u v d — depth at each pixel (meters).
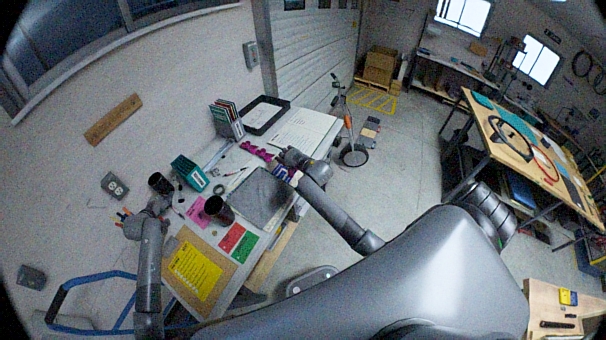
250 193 0.708
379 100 2.956
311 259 1.346
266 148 0.885
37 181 0.166
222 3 0.682
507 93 2.402
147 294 0.247
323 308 0.088
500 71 2.038
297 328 0.079
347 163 1.910
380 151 2.128
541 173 0.834
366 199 1.704
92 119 0.330
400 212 1.603
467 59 2.548
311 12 1.193
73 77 0.218
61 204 0.257
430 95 3.306
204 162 0.825
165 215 0.628
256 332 0.078
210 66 0.731
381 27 3.061
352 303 0.088
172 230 0.589
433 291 0.085
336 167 1.960
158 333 0.206
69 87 0.217
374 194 1.739
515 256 1.126
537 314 0.258
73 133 0.275
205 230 0.604
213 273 0.502
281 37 1.039
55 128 0.208
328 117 1.037
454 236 0.108
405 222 1.533
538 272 0.913
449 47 2.611
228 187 0.734
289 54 1.218
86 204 0.360
